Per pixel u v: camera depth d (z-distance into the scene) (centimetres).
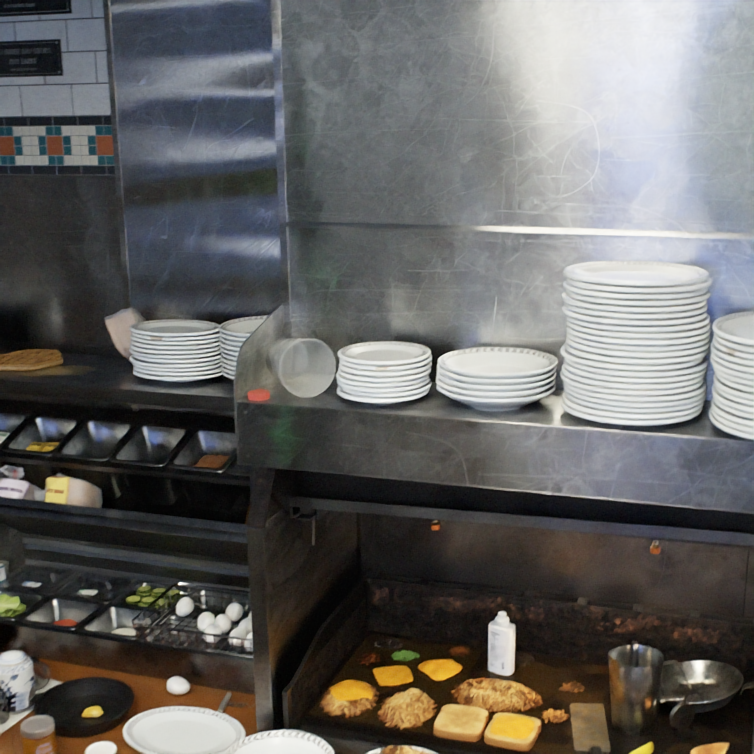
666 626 275.0
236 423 227.4
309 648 265.5
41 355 307.8
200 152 289.1
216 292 298.3
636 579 283.0
